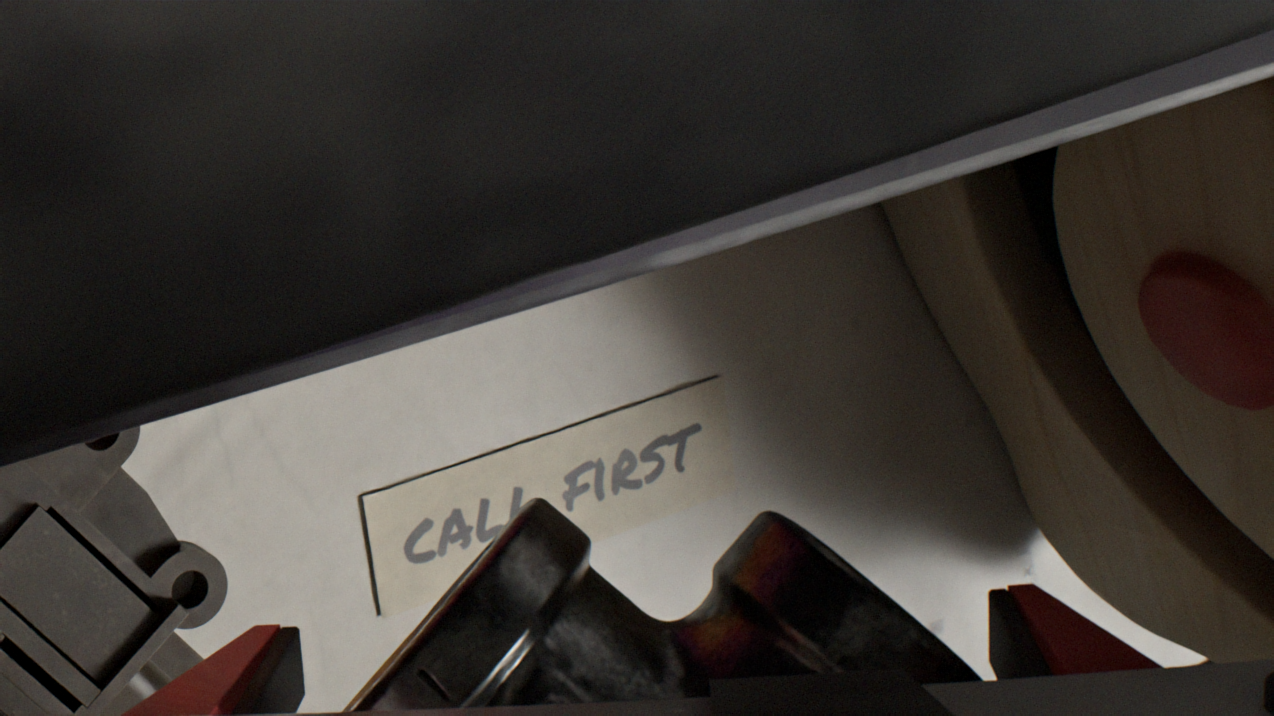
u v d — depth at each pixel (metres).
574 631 0.181
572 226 0.098
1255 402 0.308
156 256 0.087
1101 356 0.374
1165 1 0.108
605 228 0.100
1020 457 0.399
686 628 0.186
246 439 0.351
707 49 0.092
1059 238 0.338
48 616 0.287
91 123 0.079
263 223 0.088
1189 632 0.384
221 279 0.090
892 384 0.397
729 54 0.093
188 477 0.348
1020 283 0.368
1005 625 0.180
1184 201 0.300
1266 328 0.295
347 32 0.081
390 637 0.366
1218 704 0.110
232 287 0.091
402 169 0.089
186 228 0.086
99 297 0.087
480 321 0.131
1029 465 0.398
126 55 0.077
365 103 0.085
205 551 0.343
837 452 0.394
